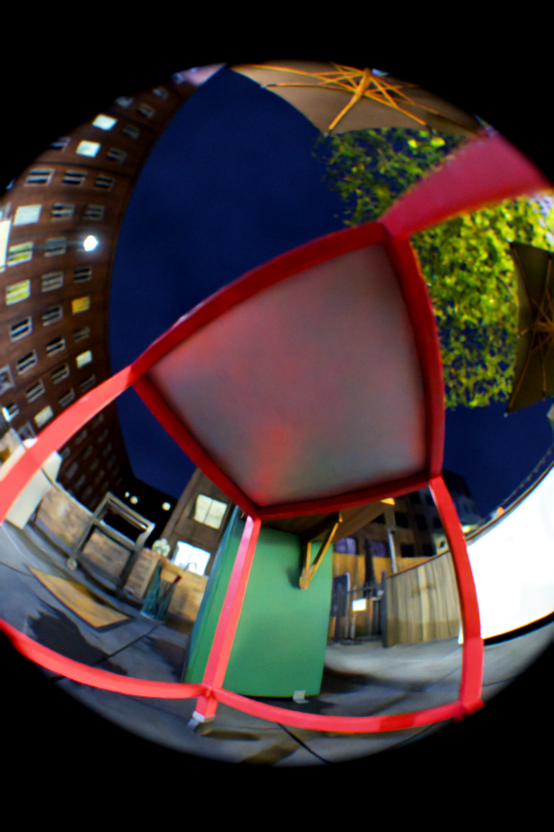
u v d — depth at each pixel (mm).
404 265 199
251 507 594
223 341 336
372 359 316
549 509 320
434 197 64
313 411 390
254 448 469
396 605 1372
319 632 565
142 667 206
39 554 492
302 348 325
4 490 73
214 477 511
